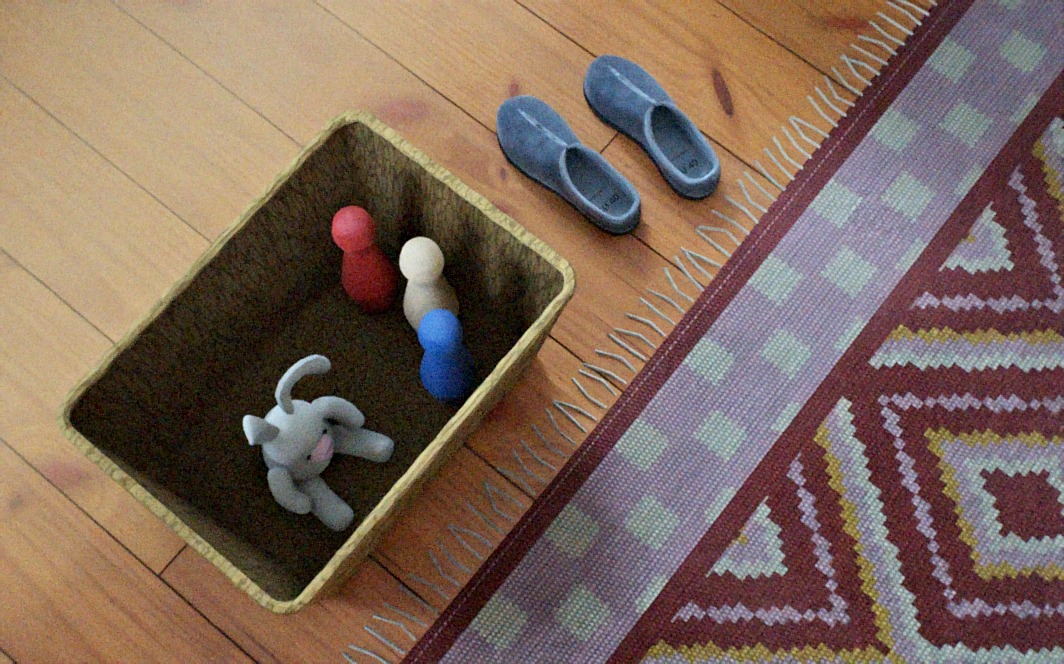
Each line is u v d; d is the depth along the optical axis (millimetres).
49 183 1305
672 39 1365
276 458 1092
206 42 1357
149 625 1171
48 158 1313
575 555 1189
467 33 1364
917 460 1221
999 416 1235
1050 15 1373
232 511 1195
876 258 1284
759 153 1325
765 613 1175
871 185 1309
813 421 1232
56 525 1198
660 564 1188
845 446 1224
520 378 1247
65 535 1195
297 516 1195
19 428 1226
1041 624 1175
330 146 1121
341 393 1232
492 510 1207
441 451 1023
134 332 1045
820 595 1181
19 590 1179
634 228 1290
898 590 1183
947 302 1271
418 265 1065
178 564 1188
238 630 1170
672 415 1232
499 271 1164
